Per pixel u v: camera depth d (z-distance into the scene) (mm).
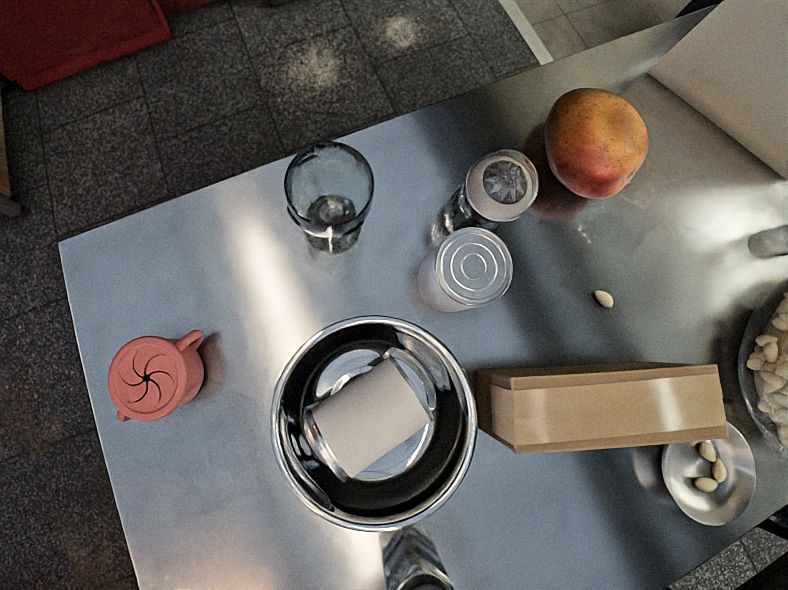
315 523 453
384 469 473
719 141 620
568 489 464
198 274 548
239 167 1472
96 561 1065
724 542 440
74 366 1244
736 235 570
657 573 431
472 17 1696
